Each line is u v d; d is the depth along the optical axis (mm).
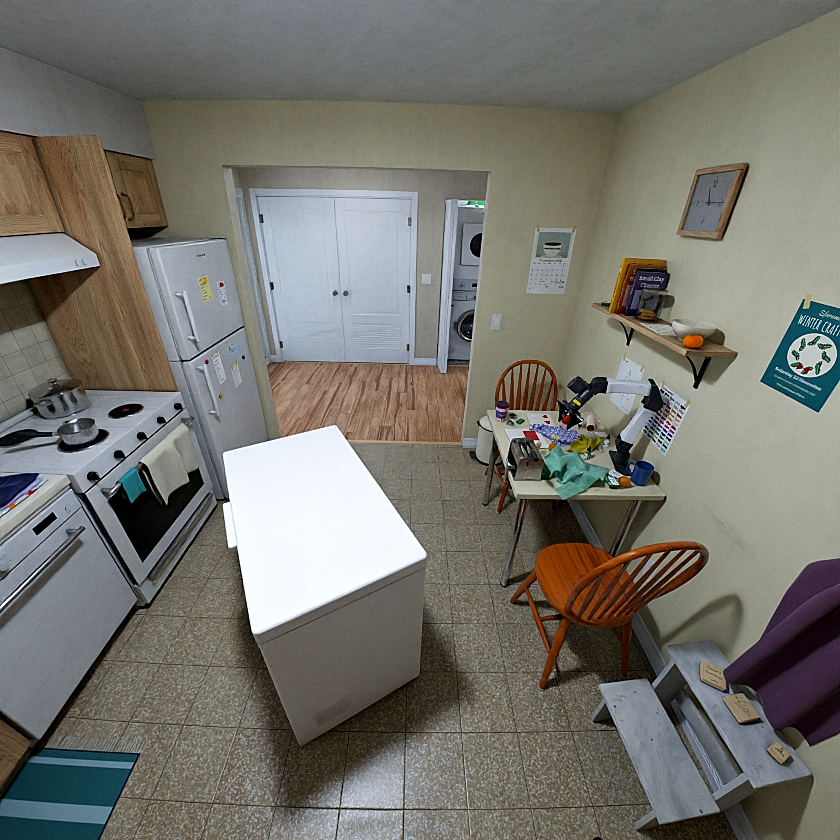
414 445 3227
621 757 1344
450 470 2924
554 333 2706
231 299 2422
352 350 4872
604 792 1253
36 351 1786
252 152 2132
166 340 1925
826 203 962
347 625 1119
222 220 2316
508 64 1461
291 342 4816
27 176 1425
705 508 1390
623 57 1332
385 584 1116
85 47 1310
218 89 1828
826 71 943
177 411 1998
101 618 1529
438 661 1651
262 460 1583
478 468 2957
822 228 974
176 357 1974
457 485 2762
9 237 1369
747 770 943
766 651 975
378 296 4518
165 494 1787
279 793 1232
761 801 1078
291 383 4320
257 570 1094
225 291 2339
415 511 2506
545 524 2429
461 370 4835
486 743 1382
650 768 1132
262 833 1140
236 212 2369
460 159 2158
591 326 2362
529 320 2656
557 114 2044
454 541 2282
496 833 1160
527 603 1919
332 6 1073
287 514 1304
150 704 1449
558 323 2668
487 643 1729
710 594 1347
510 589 1991
